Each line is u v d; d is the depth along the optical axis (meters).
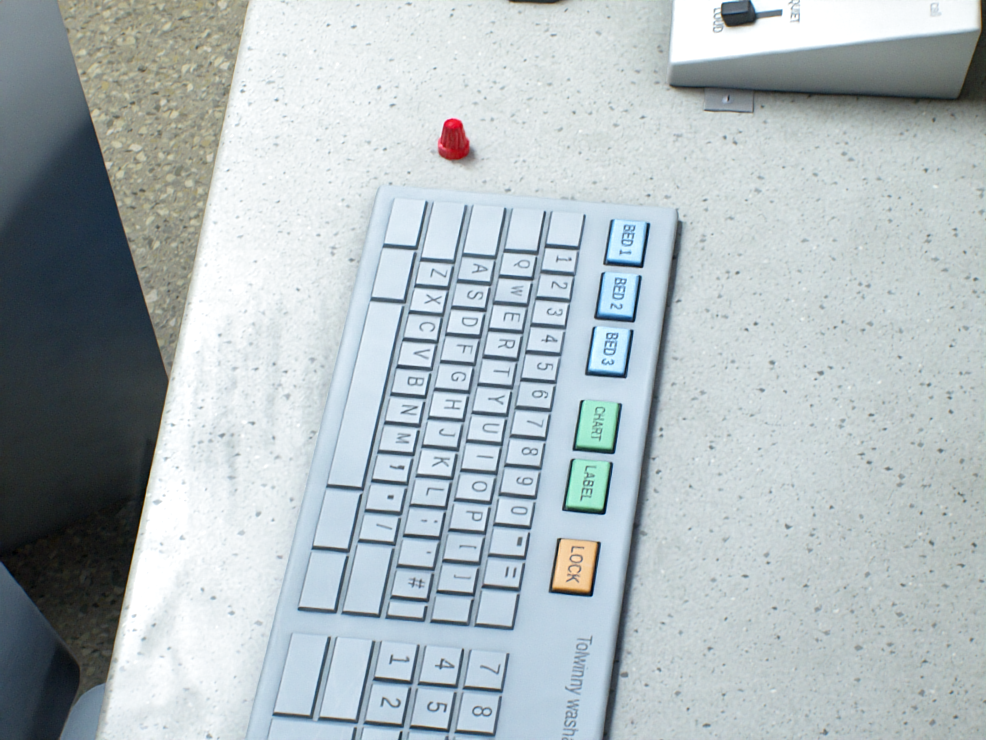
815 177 1.254
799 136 1.270
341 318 1.201
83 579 1.917
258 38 1.311
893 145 1.266
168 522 1.133
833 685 1.082
